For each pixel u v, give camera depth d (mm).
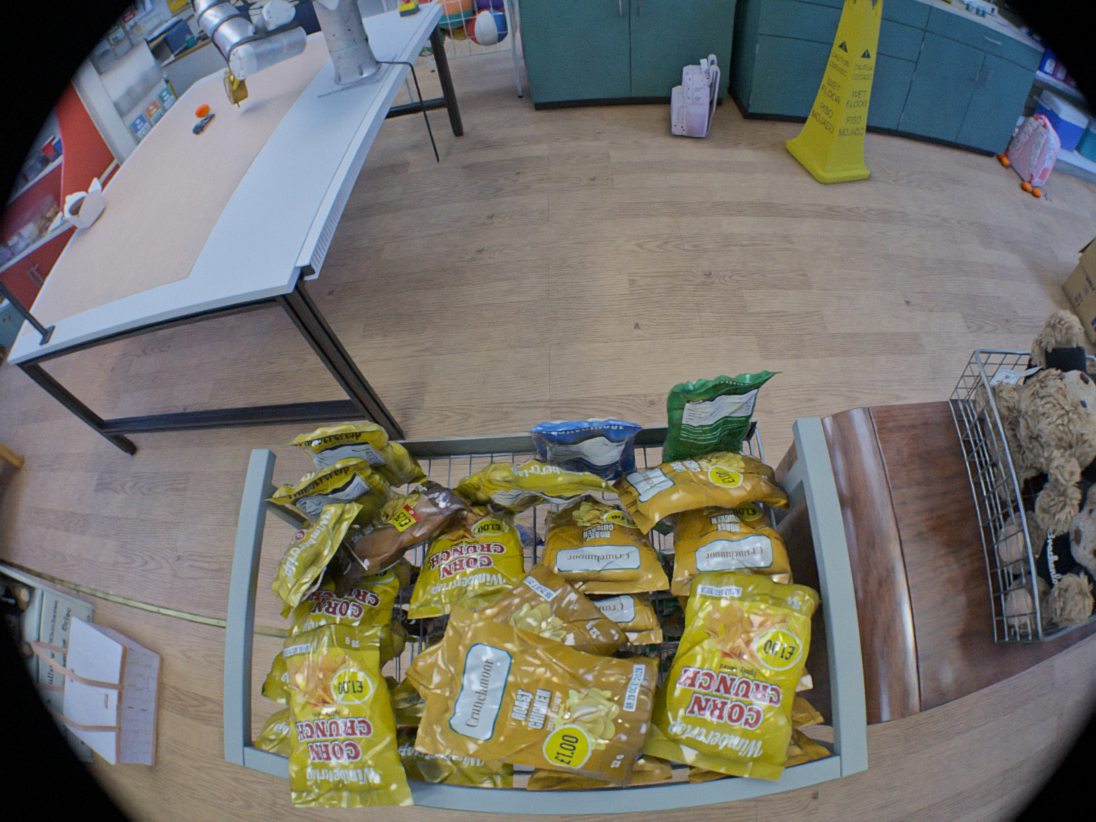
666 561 621
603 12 1831
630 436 566
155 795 968
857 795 954
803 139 2014
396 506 605
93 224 1203
